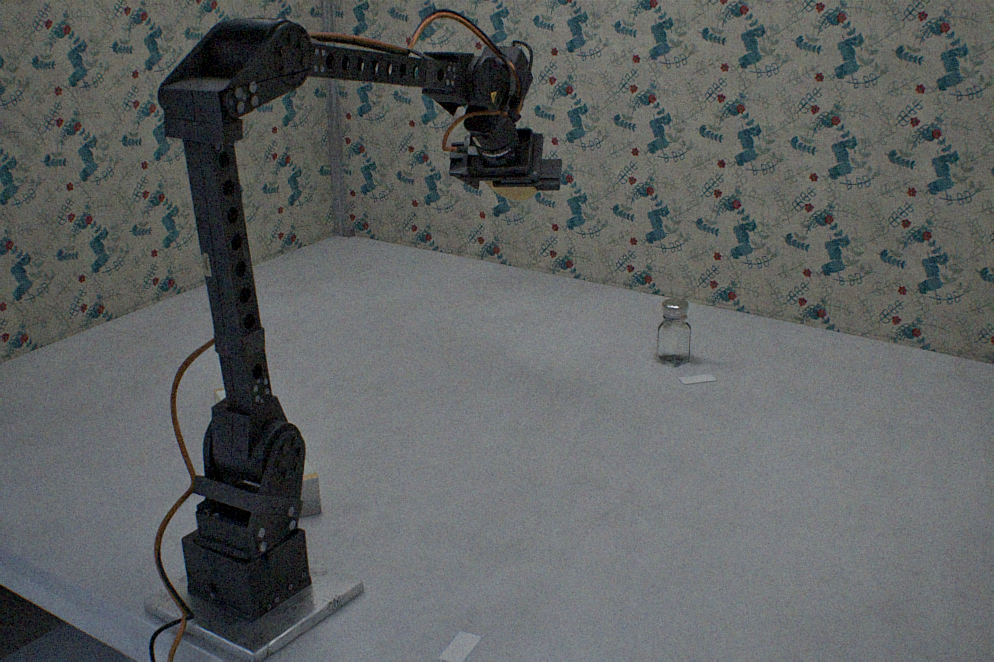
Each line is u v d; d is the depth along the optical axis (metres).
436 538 1.374
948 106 1.719
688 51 1.934
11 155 1.823
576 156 2.123
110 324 2.038
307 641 1.190
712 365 1.823
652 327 1.974
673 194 2.037
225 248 1.103
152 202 2.081
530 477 1.506
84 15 1.877
